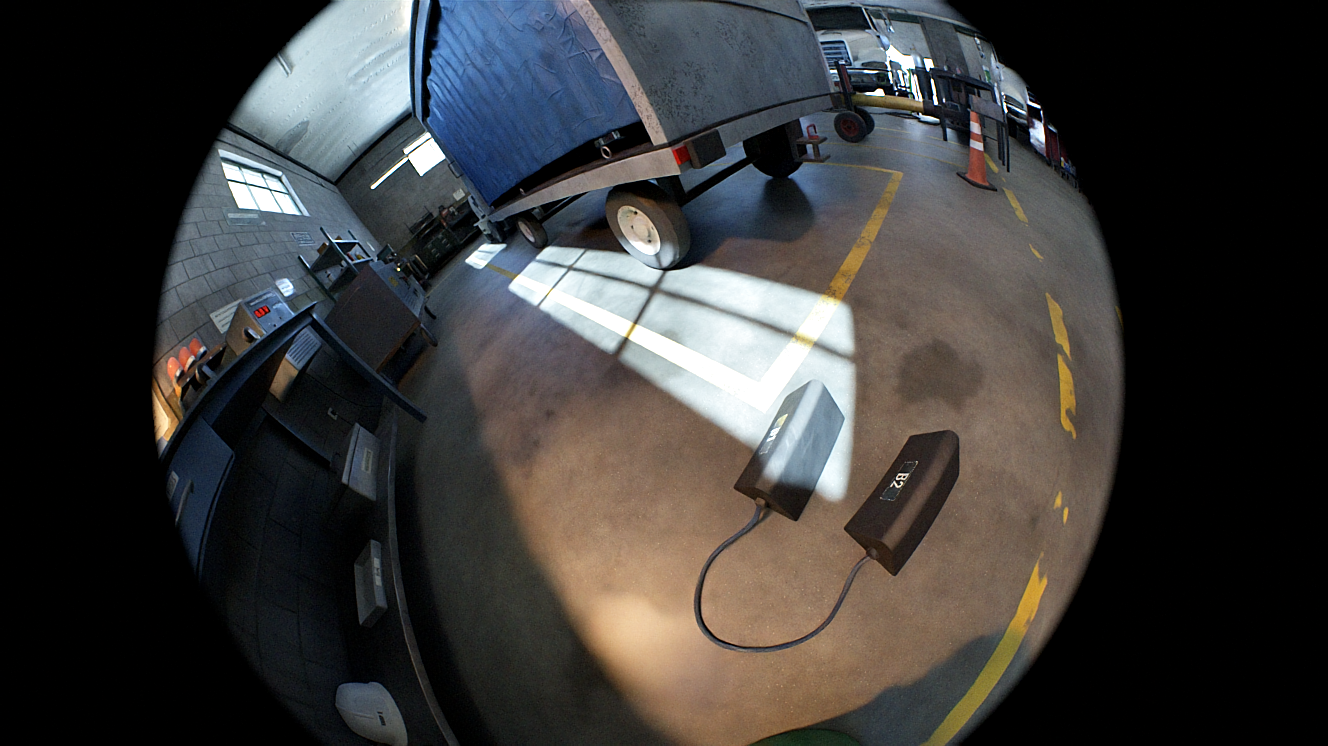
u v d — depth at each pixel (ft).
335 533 2.564
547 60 1.617
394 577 1.636
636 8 0.987
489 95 2.576
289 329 1.901
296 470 2.472
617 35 1.067
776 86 2.038
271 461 1.955
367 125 10.371
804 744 0.453
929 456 1.069
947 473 0.975
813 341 2.221
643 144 2.276
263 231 2.959
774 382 2.169
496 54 1.751
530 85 2.059
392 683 0.880
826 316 2.305
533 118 2.596
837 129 4.998
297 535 1.775
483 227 13.858
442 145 5.428
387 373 8.263
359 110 7.763
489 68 2.025
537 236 7.059
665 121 1.626
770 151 4.183
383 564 1.777
